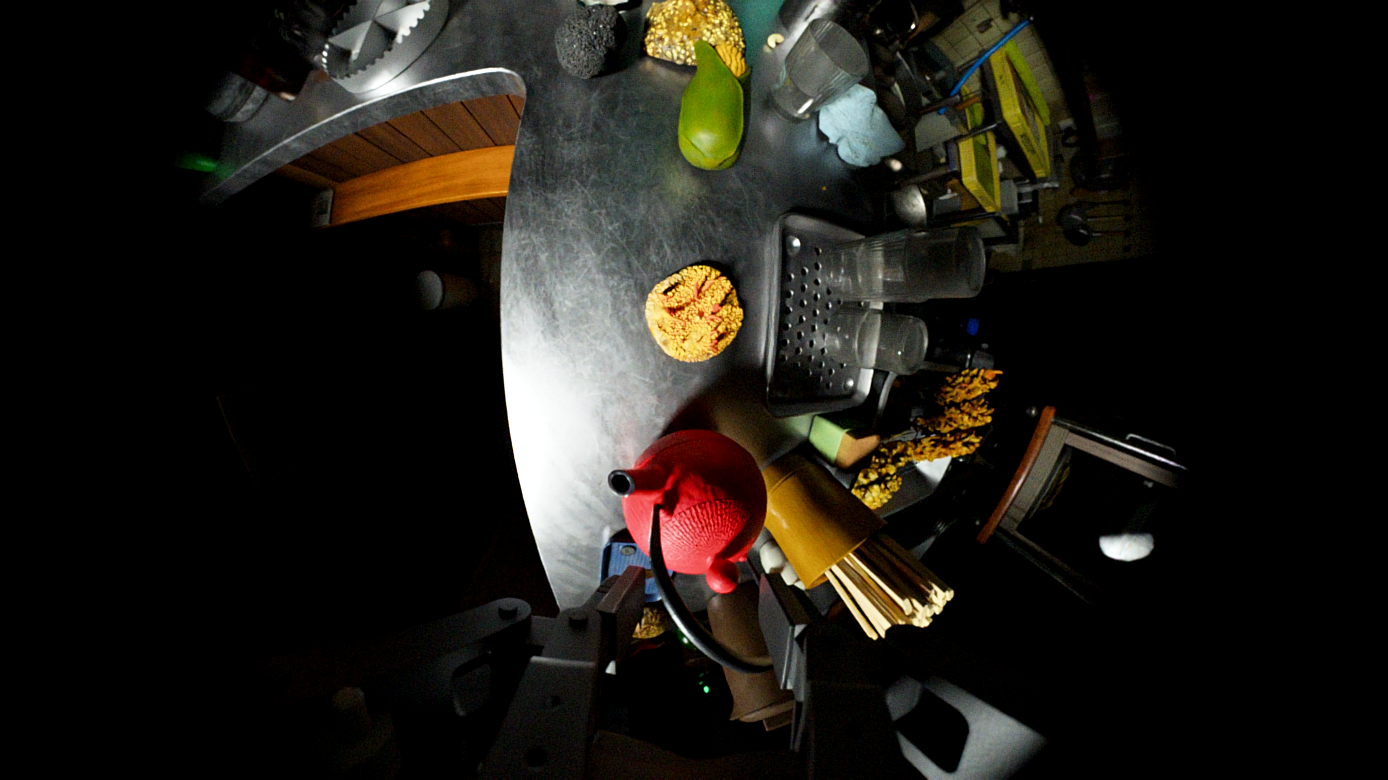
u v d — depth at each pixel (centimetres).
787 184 19.2
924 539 34.2
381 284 87.1
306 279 71.7
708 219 19.4
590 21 9.0
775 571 27.2
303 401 64.6
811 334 22.9
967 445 23.4
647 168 17.5
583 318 20.3
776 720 15.1
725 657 6.6
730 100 11.6
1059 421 17.2
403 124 22.1
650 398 23.1
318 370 69.5
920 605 7.4
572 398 22.0
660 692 136.2
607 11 8.9
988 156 46.6
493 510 131.9
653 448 19.3
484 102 24.0
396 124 21.4
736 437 25.6
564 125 15.3
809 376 24.2
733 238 20.2
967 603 134.2
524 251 18.1
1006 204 51.1
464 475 122.7
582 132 15.8
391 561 136.0
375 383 99.3
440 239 73.1
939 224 99.2
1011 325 149.1
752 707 16.5
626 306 20.6
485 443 119.4
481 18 9.1
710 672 31.0
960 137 45.2
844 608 36.6
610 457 24.2
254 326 50.2
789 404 24.6
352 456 106.5
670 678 150.2
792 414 23.3
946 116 40.1
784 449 27.2
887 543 13.1
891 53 17.8
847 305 22.7
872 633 12.0
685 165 17.8
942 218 93.8
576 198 17.5
